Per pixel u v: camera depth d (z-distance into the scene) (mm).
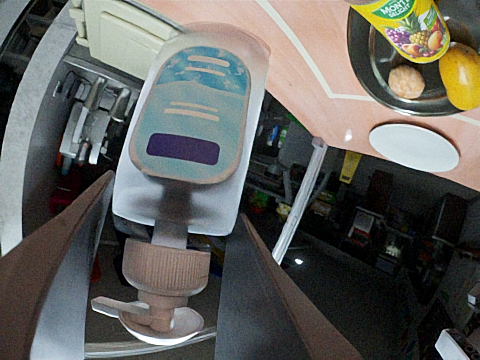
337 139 638
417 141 338
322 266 6411
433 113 212
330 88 360
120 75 731
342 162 4191
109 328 1371
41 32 524
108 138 3658
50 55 422
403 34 87
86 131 1042
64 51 467
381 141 447
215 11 238
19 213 504
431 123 255
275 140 2308
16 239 492
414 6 55
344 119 468
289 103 528
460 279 1220
